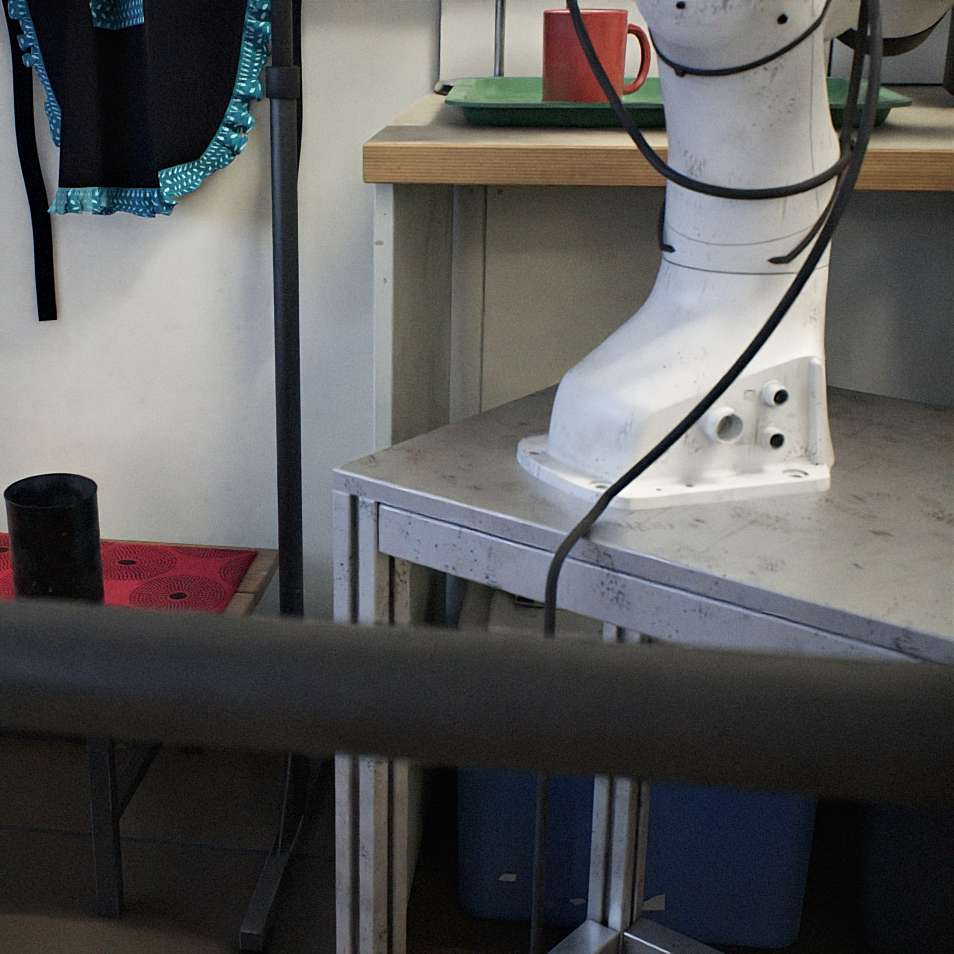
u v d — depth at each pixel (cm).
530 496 100.7
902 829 159.5
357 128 190.5
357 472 105.7
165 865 185.5
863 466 105.6
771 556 90.3
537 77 165.5
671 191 102.4
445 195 179.7
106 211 187.4
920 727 29.4
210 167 191.6
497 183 129.5
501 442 111.7
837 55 176.5
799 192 95.8
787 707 29.9
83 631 32.8
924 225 181.4
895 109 152.1
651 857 166.9
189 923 174.3
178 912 176.3
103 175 185.5
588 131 137.3
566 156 127.7
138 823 194.5
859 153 84.3
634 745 30.4
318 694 31.5
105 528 215.0
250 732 32.2
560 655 31.2
